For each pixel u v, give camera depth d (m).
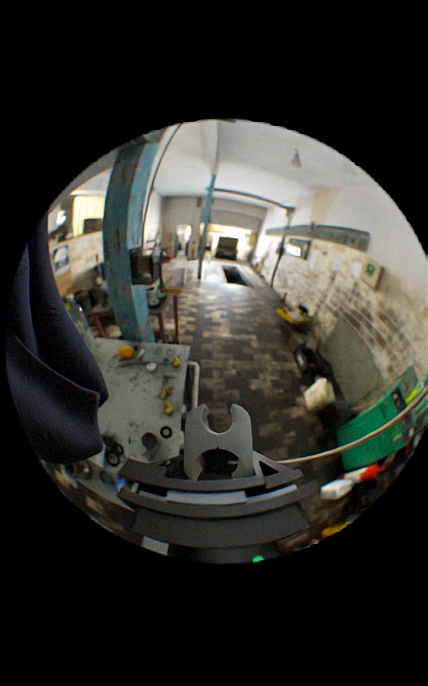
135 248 0.396
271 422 1.247
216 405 1.336
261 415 1.304
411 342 0.441
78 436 0.080
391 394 0.471
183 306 2.704
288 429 1.186
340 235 1.419
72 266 1.234
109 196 0.161
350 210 0.865
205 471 0.753
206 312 2.645
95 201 0.861
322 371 1.804
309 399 1.400
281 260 4.149
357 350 1.457
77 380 0.121
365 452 0.491
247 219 5.430
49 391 0.057
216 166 1.345
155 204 3.530
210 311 2.695
